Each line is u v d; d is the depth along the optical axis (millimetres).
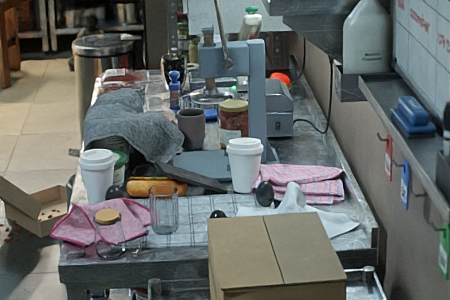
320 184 2521
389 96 1839
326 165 2707
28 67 7169
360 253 2223
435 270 1798
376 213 2335
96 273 2199
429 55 1701
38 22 7389
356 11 1981
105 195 2439
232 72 2598
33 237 4424
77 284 2218
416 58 1796
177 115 2838
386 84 1911
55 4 7940
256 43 2588
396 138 1626
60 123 5931
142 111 2955
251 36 3215
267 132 2911
